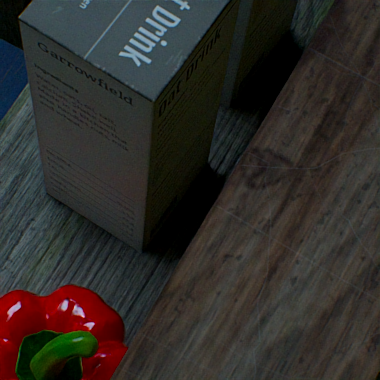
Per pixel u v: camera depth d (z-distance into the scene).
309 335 0.280
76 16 0.471
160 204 0.604
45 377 0.526
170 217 0.653
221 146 0.673
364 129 0.303
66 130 0.546
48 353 0.511
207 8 0.477
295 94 0.306
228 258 0.287
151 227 0.619
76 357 0.534
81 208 0.638
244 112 0.683
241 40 0.605
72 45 0.465
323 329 0.281
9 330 0.529
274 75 0.694
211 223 0.290
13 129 0.667
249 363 0.277
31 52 0.490
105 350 0.525
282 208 0.293
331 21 0.316
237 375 0.275
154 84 0.461
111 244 0.644
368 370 0.278
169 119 0.502
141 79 0.462
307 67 0.309
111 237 0.646
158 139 0.505
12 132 0.666
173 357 0.276
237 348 0.278
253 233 0.290
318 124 0.303
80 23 0.469
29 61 0.500
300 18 0.710
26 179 0.656
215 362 0.276
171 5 0.476
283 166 0.298
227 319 0.280
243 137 0.676
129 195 0.571
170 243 0.647
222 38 0.507
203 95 0.541
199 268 0.285
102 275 0.637
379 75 0.310
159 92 0.460
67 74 0.487
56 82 0.502
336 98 0.306
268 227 0.291
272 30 0.656
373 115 0.305
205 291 0.283
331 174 0.298
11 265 0.635
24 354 0.534
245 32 0.596
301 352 0.279
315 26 0.709
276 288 0.284
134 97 0.465
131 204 0.581
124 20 0.471
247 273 0.285
